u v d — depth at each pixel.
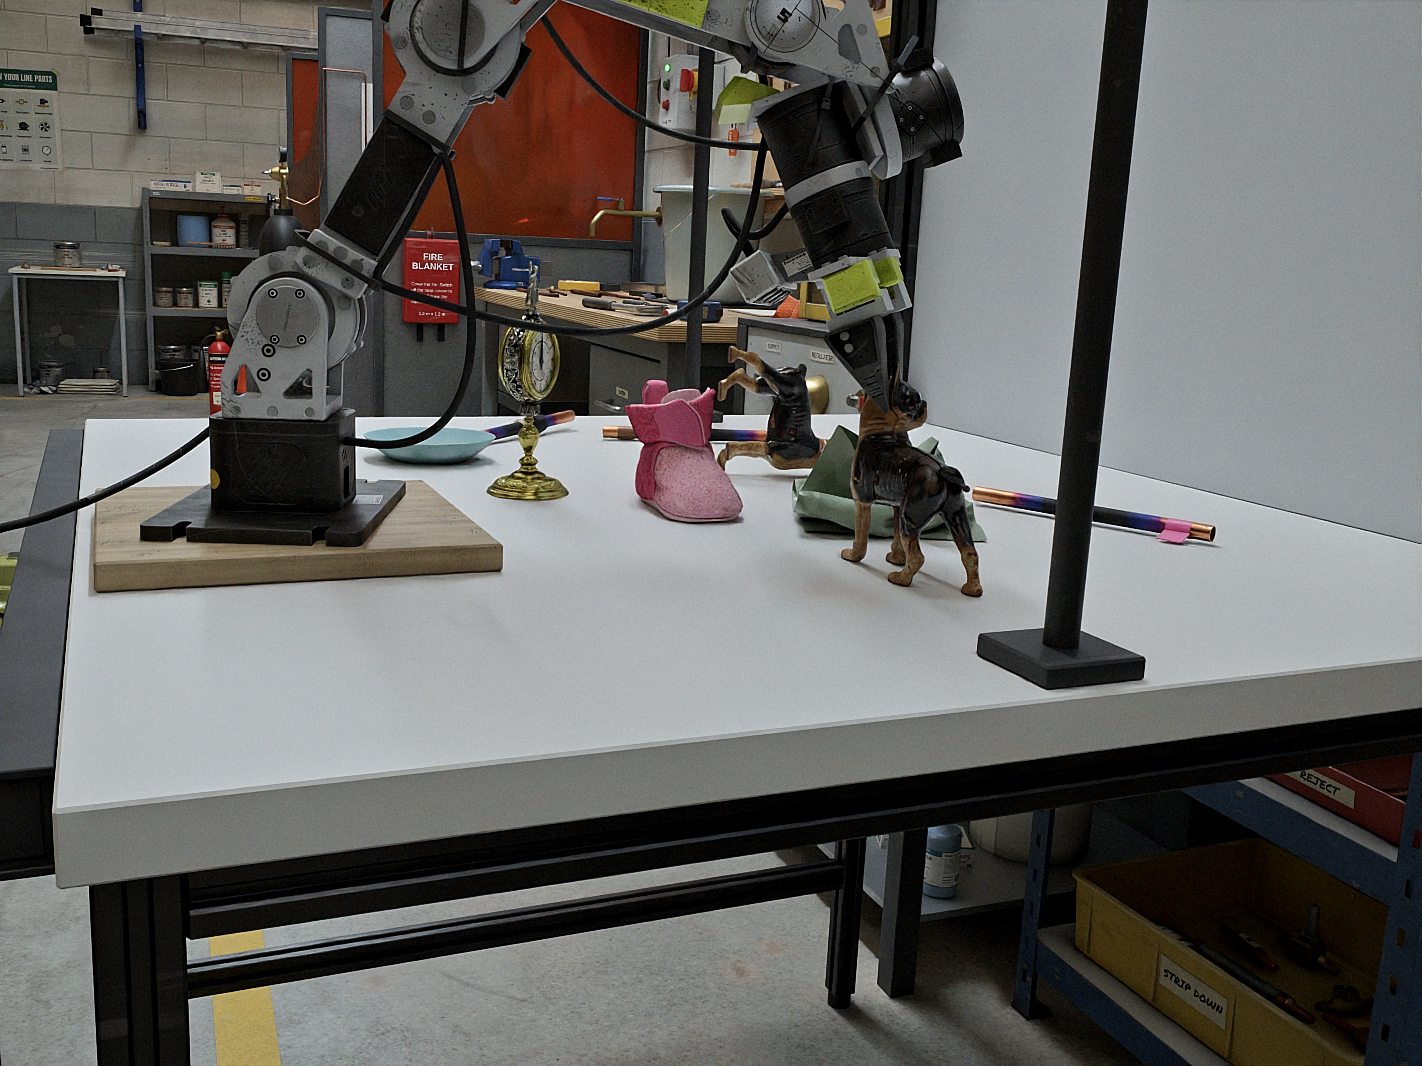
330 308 0.828
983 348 1.562
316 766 0.508
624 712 0.583
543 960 1.966
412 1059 1.714
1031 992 1.908
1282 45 1.152
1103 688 0.648
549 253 4.522
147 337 8.368
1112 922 1.750
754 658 0.669
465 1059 1.720
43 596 0.730
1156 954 1.674
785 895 1.796
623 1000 1.872
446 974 1.916
